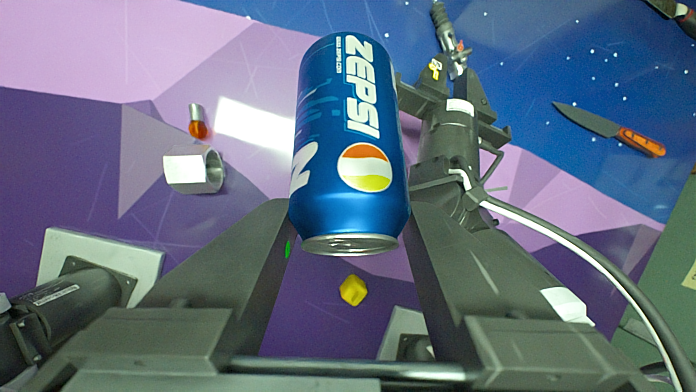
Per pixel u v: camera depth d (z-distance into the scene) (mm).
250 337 77
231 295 75
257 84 327
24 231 320
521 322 63
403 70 348
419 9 338
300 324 388
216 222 348
